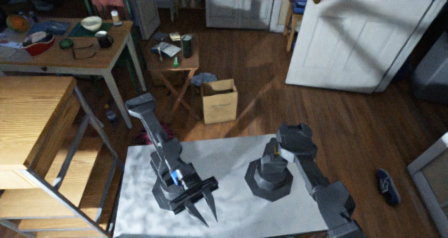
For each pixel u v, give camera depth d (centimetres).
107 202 171.9
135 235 91.6
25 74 269.7
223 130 224.2
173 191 94.7
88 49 176.4
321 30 216.3
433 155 176.4
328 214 44.4
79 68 172.0
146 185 104.8
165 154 78.0
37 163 99.9
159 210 97.9
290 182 106.1
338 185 48.4
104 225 161.8
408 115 241.3
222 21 334.6
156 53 188.2
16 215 125.1
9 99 108.4
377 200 183.6
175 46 188.6
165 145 79.5
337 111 242.8
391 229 170.1
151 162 111.1
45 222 144.1
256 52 306.4
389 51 220.2
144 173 108.4
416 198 185.2
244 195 102.7
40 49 169.7
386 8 194.0
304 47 231.2
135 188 103.8
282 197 102.2
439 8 193.1
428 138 223.0
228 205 99.8
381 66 232.7
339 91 262.2
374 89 259.7
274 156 89.3
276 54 304.5
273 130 225.4
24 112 103.6
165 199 100.0
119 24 197.2
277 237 95.2
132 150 116.2
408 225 172.1
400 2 189.1
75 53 172.9
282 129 70.1
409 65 264.9
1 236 162.0
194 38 203.2
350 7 197.9
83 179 138.8
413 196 186.2
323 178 54.0
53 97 109.8
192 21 354.0
